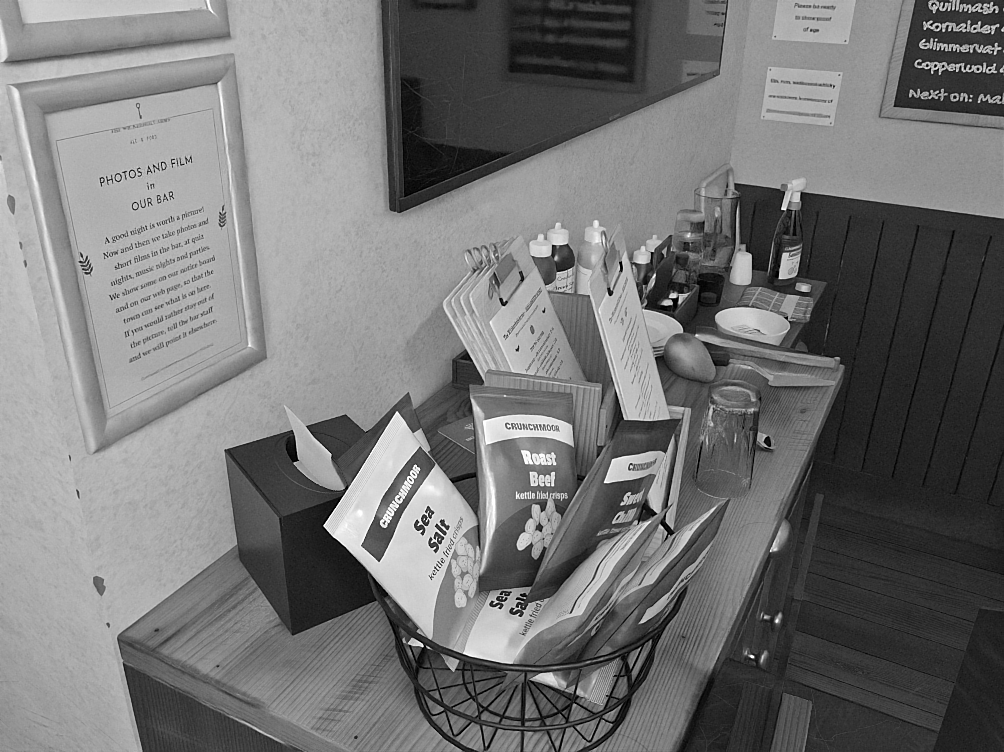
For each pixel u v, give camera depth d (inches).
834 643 96.83
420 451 31.26
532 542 32.95
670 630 36.60
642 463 31.14
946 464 111.41
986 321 102.82
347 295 45.17
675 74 76.96
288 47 37.48
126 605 36.41
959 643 97.12
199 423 37.80
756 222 110.96
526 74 52.58
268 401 41.51
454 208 52.72
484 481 32.46
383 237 46.85
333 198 42.42
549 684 30.39
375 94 43.50
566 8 55.32
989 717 19.84
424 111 43.92
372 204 45.32
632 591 26.11
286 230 39.95
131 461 34.92
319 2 38.54
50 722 42.15
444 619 30.37
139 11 30.47
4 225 28.73
